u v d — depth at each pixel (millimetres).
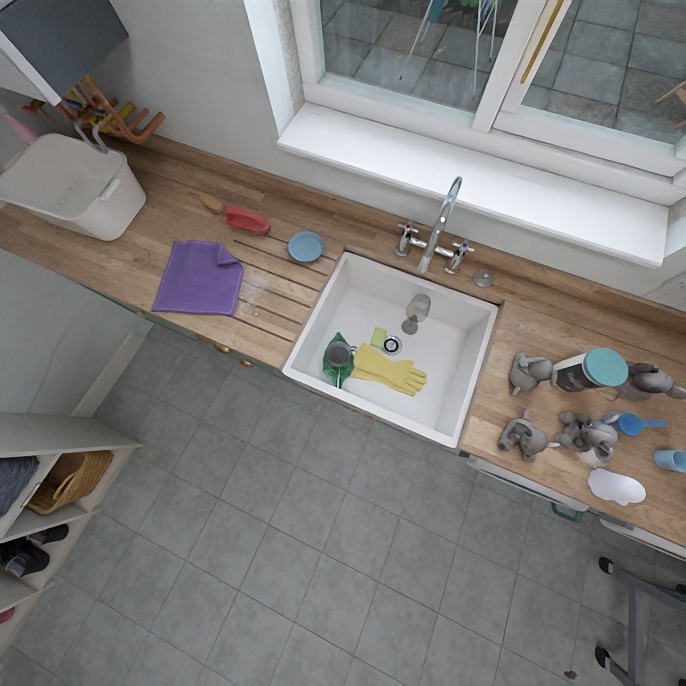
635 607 1196
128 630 1352
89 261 929
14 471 1057
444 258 921
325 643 1330
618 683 1277
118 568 1430
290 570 1421
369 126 811
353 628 1347
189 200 1005
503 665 1300
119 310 1585
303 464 1573
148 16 653
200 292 886
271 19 628
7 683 1296
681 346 821
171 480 1554
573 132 675
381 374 1034
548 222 701
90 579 1417
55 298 1278
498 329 842
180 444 1612
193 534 1473
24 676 1303
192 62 711
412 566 1421
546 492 930
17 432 1143
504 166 759
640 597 1205
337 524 1482
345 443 1606
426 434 791
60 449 1164
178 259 924
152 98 871
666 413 763
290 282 898
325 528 1476
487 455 734
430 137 801
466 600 1376
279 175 948
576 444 694
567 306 863
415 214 861
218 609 1374
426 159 770
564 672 1289
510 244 817
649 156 657
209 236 956
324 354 1007
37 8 561
